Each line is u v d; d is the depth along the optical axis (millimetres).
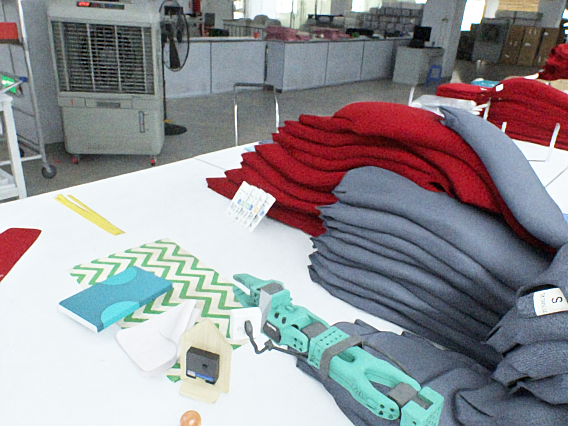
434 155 1041
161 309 1051
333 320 1060
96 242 1318
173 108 6952
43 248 1271
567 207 1791
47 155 4684
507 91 2701
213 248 1328
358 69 10325
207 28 16489
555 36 15391
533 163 2302
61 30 4029
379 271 1051
